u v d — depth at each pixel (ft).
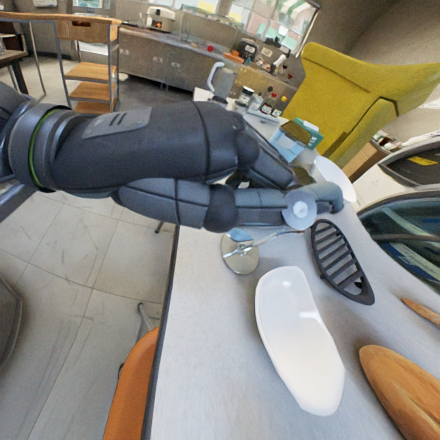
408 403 0.427
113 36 4.215
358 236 1.038
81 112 4.980
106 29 3.407
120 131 0.247
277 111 2.491
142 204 0.223
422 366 0.559
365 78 1.755
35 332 1.398
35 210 2.607
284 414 0.377
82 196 0.268
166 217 0.224
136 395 0.688
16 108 0.290
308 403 0.354
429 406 0.421
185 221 0.223
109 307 1.888
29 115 0.236
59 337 1.419
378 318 0.618
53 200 2.877
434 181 2.954
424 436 0.409
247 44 6.598
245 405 0.365
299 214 0.198
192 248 0.773
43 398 1.195
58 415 1.169
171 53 7.114
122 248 2.624
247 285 0.673
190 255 0.743
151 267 2.508
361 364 0.494
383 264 0.871
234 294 0.632
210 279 0.673
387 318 0.631
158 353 0.407
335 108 2.430
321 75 2.611
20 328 1.393
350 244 0.954
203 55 7.129
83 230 2.655
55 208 2.777
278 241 0.900
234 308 0.581
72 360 1.326
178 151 0.212
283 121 2.753
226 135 0.218
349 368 0.476
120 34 6.849
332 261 0.818
